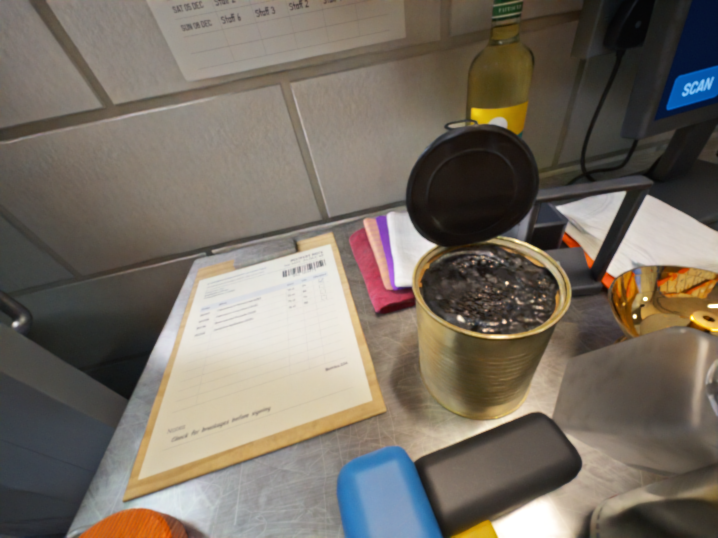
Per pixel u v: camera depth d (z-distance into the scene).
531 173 0.198
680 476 0.121
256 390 0.289
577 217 0.400
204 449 0.254
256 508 0.220
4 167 0.385
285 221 0.514
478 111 0.357
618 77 0.465
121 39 0.330
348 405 0.264
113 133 0.385
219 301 0.401
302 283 0.402
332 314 0.351
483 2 0.371
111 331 0.596
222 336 0.351
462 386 0.215
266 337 0.339
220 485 0.235
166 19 0.326
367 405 0.262
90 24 0.318
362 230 0.449
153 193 0.442
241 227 0.505
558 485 0.183
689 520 0.102
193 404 0.288
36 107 0.353
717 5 0.266
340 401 0.268
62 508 0.756
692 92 0.306
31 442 0.459
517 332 0.173
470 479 0.176
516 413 0.242
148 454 0.258
